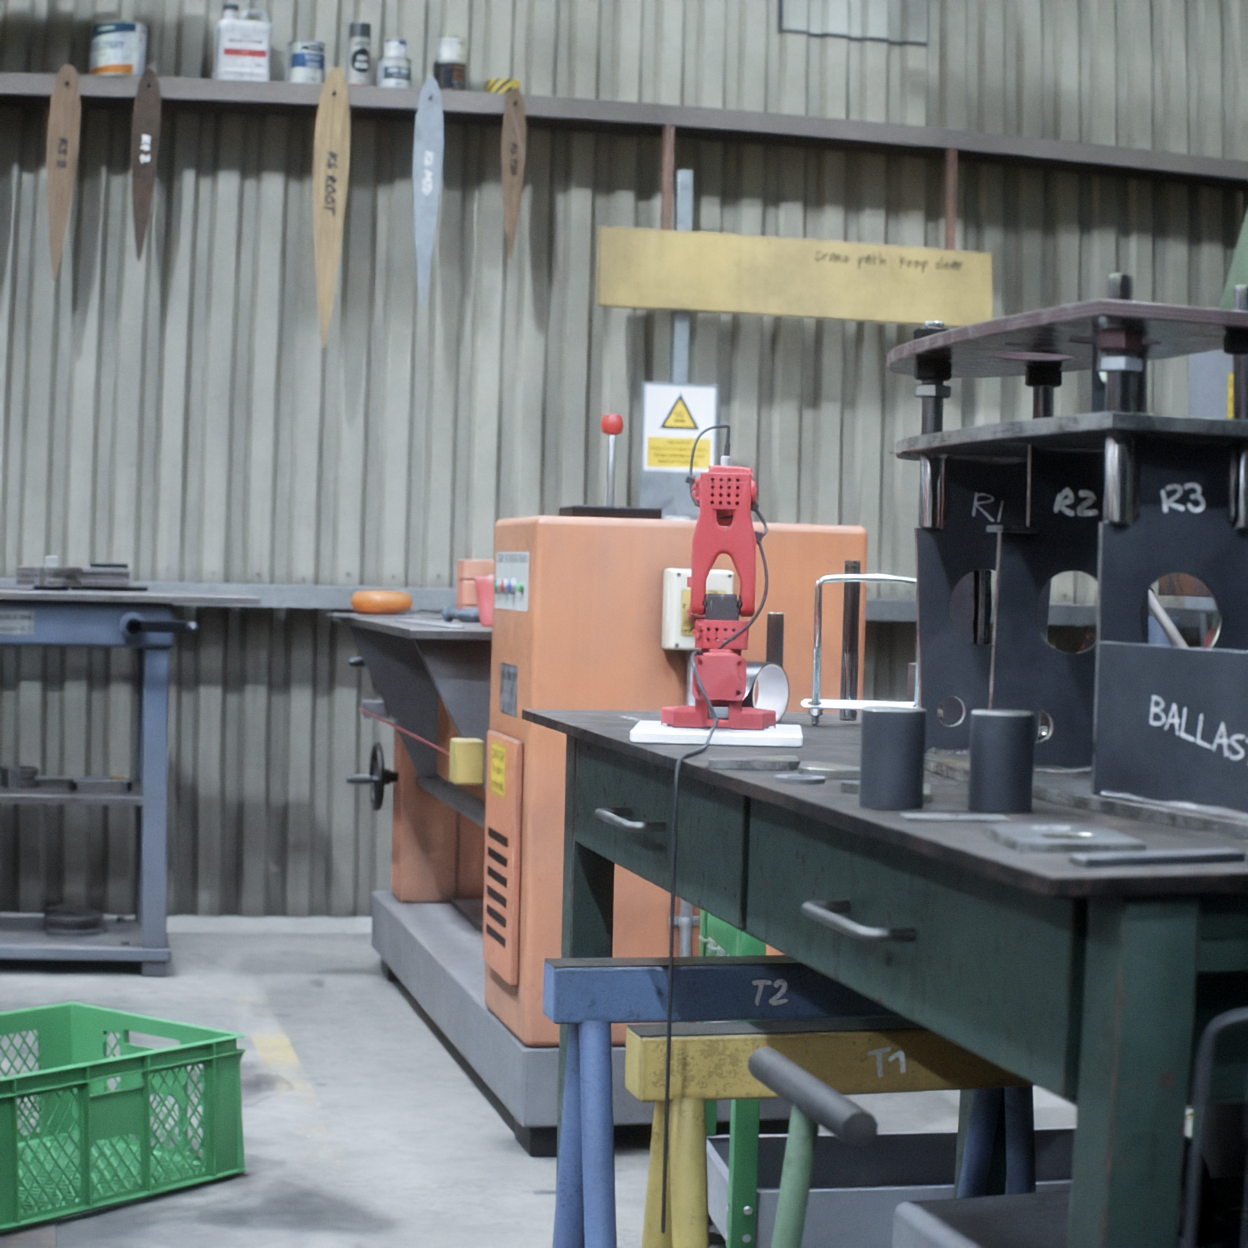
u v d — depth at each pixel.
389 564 6.767
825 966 1.806
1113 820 1.597
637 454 6.954
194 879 6.668
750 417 7.006
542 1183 3.840
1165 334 1.741
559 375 6.890
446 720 5.701
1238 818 1.499
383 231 6.757
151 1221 3.486
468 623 4.904
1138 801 1.614
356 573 6.745
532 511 6.861
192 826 6.672
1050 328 1.738
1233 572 1.701
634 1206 3.711
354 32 6.554
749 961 2.506
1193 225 7.363
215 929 6.432
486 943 4.244
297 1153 3.972
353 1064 4.735
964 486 2.053
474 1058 4.435
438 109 6.553
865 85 7.070
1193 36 7.350
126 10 6.558
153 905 5.634
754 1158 3.204
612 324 6.901
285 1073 4.618
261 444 6.669
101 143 6.531
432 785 5.462
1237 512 1.698
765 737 2.224
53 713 6.572
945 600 2.052
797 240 6.782
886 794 1.645
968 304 6.911
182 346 6.606
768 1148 3.558
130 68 6.352
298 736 6.716
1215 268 7.359
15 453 6.526
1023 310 7.202
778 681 2.581
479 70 6.810
